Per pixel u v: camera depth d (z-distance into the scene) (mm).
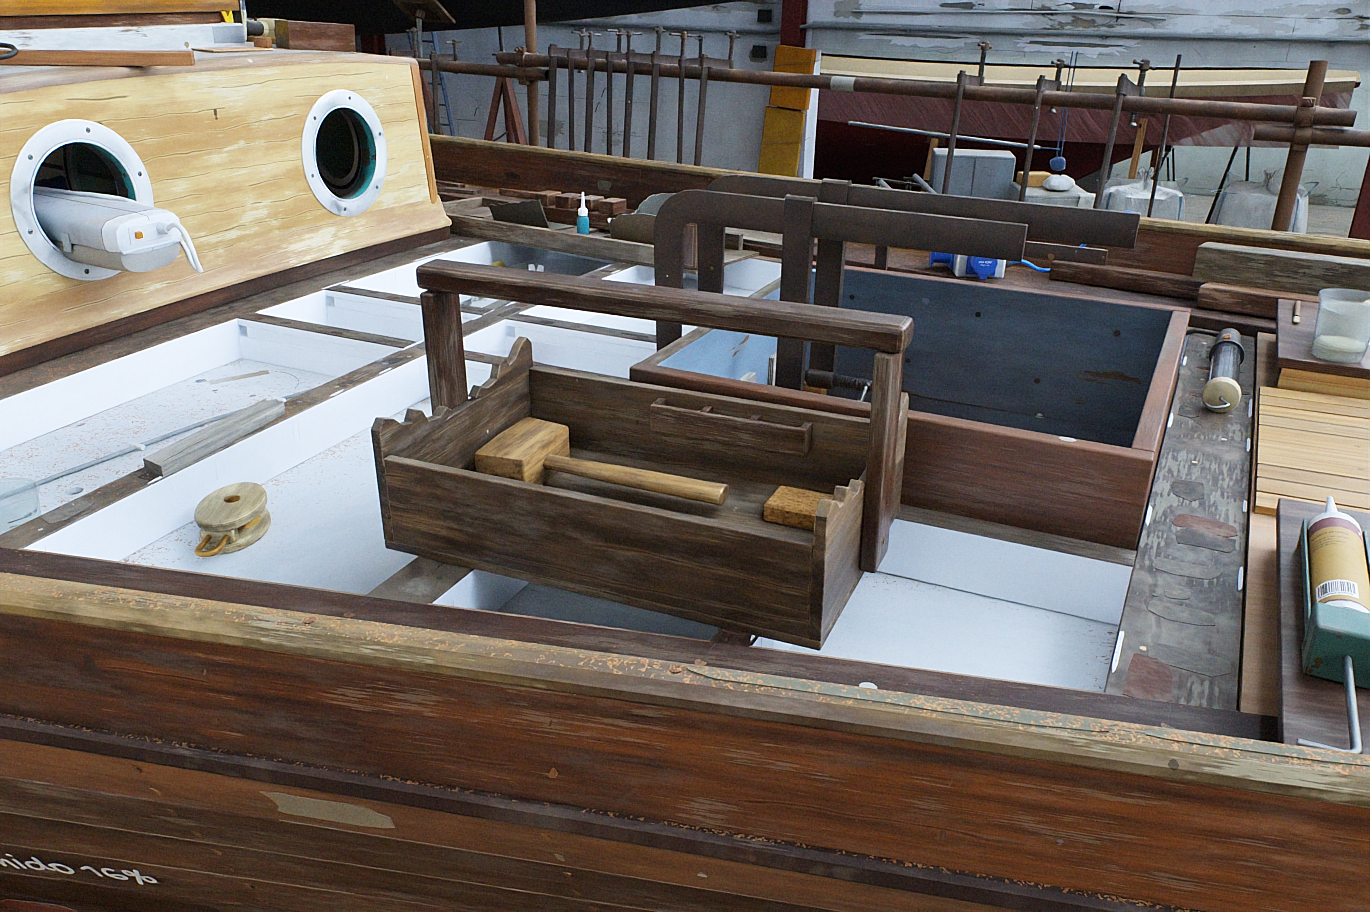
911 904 936
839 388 2293
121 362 2040
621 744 918
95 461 1821
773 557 1181
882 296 2186
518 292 1365
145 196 2152
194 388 2136
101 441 1909
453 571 1357
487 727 944
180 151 2214
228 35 2589
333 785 1007
